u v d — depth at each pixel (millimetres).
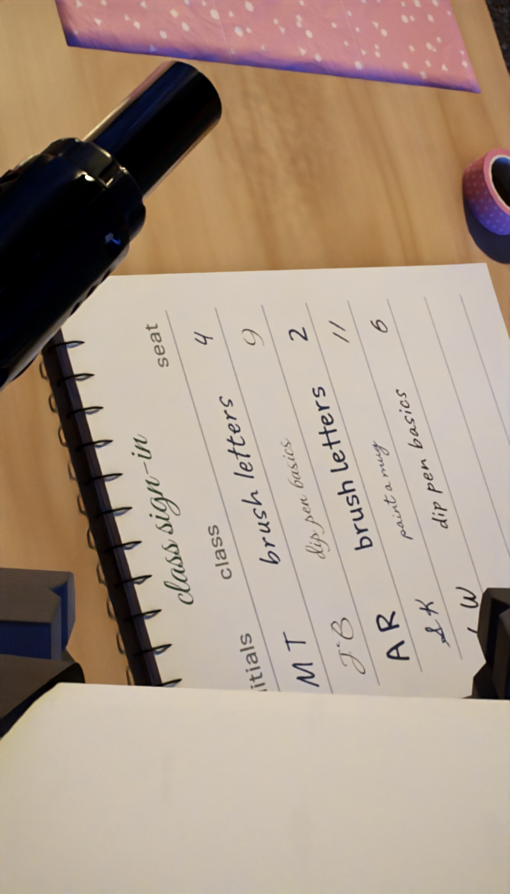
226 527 547
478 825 77
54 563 505
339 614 568
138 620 514
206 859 73
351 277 635
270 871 72
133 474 528
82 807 78
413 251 681
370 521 595
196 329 569
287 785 81
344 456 597
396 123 704
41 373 527
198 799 79
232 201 616
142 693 93
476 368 669
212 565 537
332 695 94
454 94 742
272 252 621
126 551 515
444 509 625
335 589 571
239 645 533
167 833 75
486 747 86
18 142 554
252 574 547
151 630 511
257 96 647
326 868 73
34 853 73
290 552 563
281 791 80
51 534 508
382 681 571
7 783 80
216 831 76
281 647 545
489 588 141
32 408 520
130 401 537
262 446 571
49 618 129
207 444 554
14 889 70
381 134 694
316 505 579
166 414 546
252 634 538
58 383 526
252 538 553
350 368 616
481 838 76
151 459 535
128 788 80
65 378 524
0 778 80
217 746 85
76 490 520
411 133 709
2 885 70
